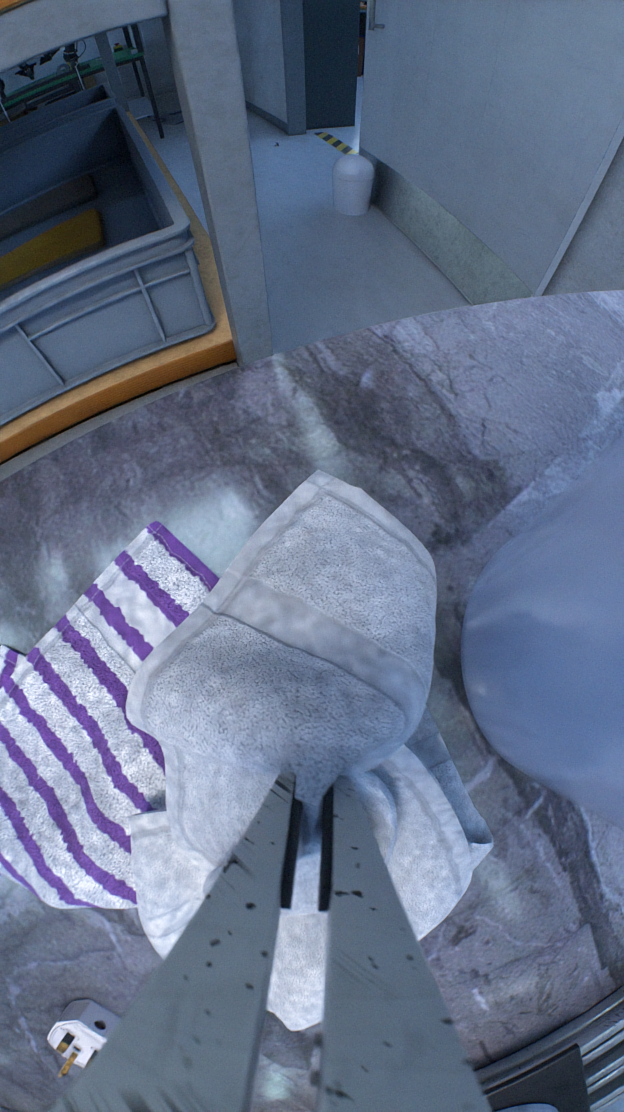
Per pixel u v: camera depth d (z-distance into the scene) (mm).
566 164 536
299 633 125
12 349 261
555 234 723
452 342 259
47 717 210
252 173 164
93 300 256
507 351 256
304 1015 137
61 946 183
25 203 442
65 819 188
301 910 128
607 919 166
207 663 120
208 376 358
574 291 828
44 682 214
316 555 139
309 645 120
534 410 244
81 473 250
